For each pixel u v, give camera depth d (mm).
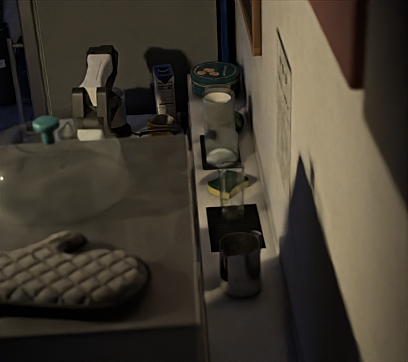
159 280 1078
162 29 2843
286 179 1728
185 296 1049
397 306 860
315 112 1312
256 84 2292
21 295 1025
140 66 2903
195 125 2556
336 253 1200
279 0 1679
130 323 1009
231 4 3112
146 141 1398
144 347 1016
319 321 1401
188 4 2806
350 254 1096
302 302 1603
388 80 690
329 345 1311
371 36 741
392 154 692
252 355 1695
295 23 1474
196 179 2286
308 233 1468
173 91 2781
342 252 1152
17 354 1010
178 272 1091
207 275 1923
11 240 1167
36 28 2826
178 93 2959
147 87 2942
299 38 1436
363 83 854
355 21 823
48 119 1235
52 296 1020
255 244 1858
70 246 1118
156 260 1115
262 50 2075
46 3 2778
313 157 1360
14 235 1177
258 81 2229
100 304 1013
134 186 1277
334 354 1269
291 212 1690
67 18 2806
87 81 2296
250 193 2215
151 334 1007
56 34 2831
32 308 1040
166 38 2859
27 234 1178
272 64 1873
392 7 664
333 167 1182
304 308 1580
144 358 1024
